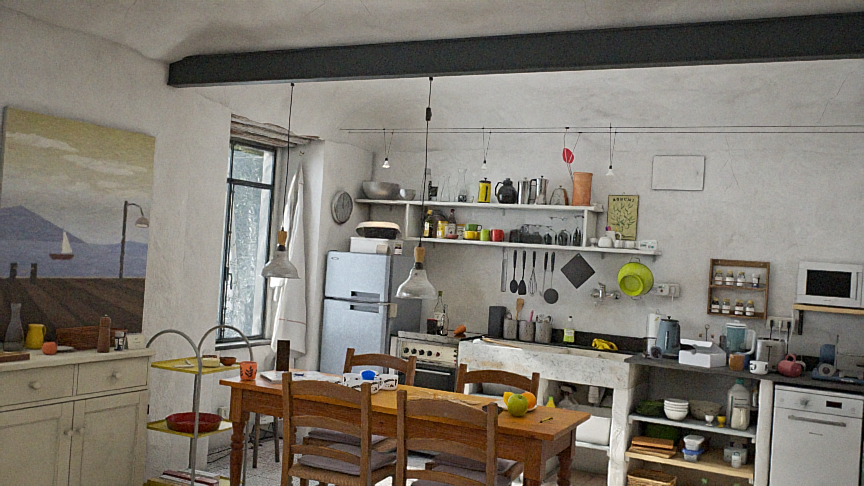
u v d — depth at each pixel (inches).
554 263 230.65
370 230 242.77
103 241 164.89
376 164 260.67
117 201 167.46
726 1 126.28
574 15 136.97
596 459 222.58
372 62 156.08
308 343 237.46
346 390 136.47
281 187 244.70
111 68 165.80
